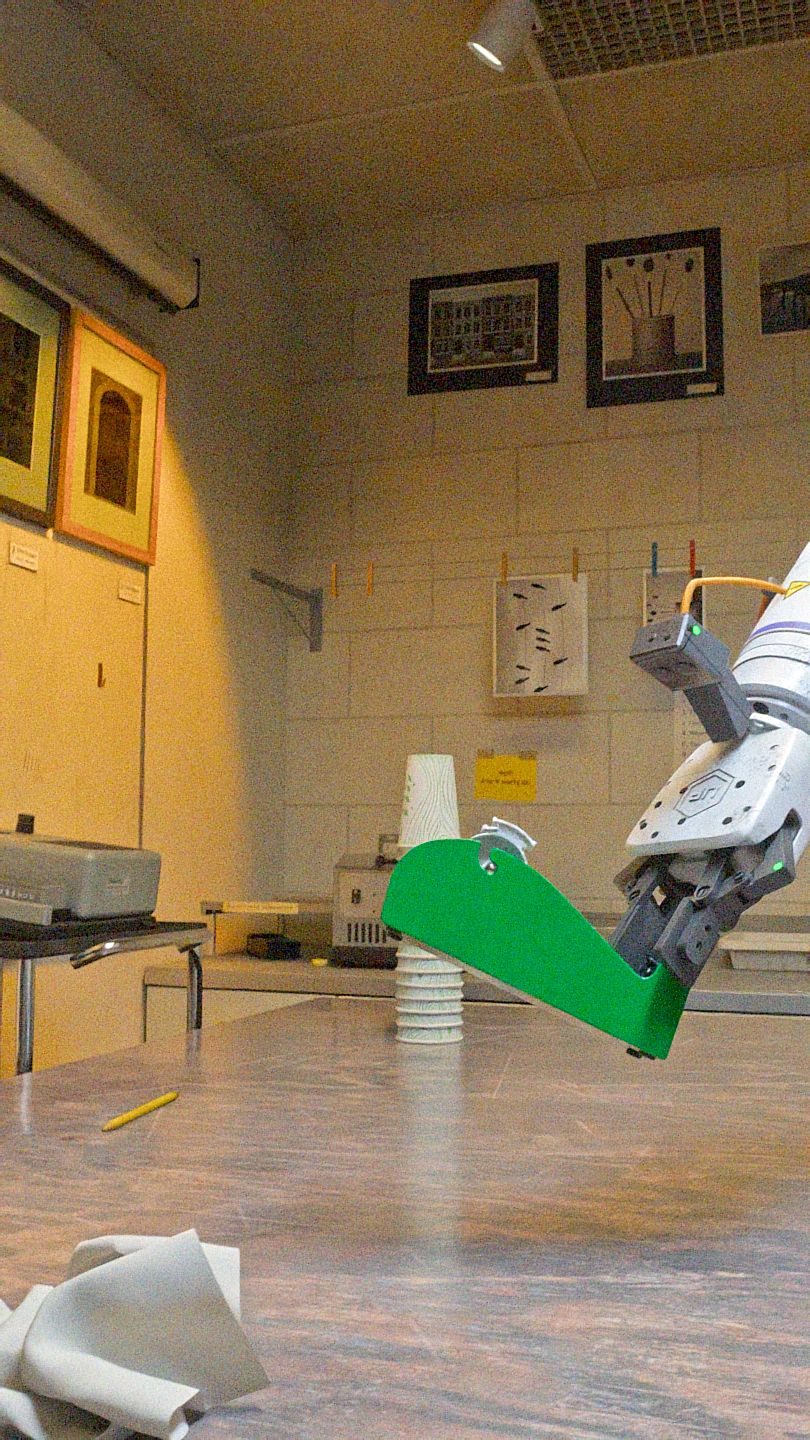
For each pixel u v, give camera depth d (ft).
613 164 9.610
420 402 10.386
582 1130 3.590
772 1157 3.279
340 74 8.488
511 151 9.442
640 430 9.794
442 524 10.239
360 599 10.408
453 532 10.204
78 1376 1.674
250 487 10.018
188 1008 6.310
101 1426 1.717
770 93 8.648
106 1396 1.647
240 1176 3.072
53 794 7.464
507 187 9.973
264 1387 1.811
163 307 8.321
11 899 5.412
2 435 7.029
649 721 9.590
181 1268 1.792
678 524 9.643
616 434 9.851
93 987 7.874
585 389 9.958
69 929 5.477
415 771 5.262
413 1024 5.138
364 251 10.658
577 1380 1.906
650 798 9.540
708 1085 4.263
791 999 7.085
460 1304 2.224
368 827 10.224
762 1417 1.777
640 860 2.763
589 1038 5.287
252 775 9.940
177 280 8.250
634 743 9.611
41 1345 1.734
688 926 2.461
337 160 9.588
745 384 9.569
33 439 7.282
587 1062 4.708
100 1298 1.778
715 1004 7.212
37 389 7.306
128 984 8.240
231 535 9.708
